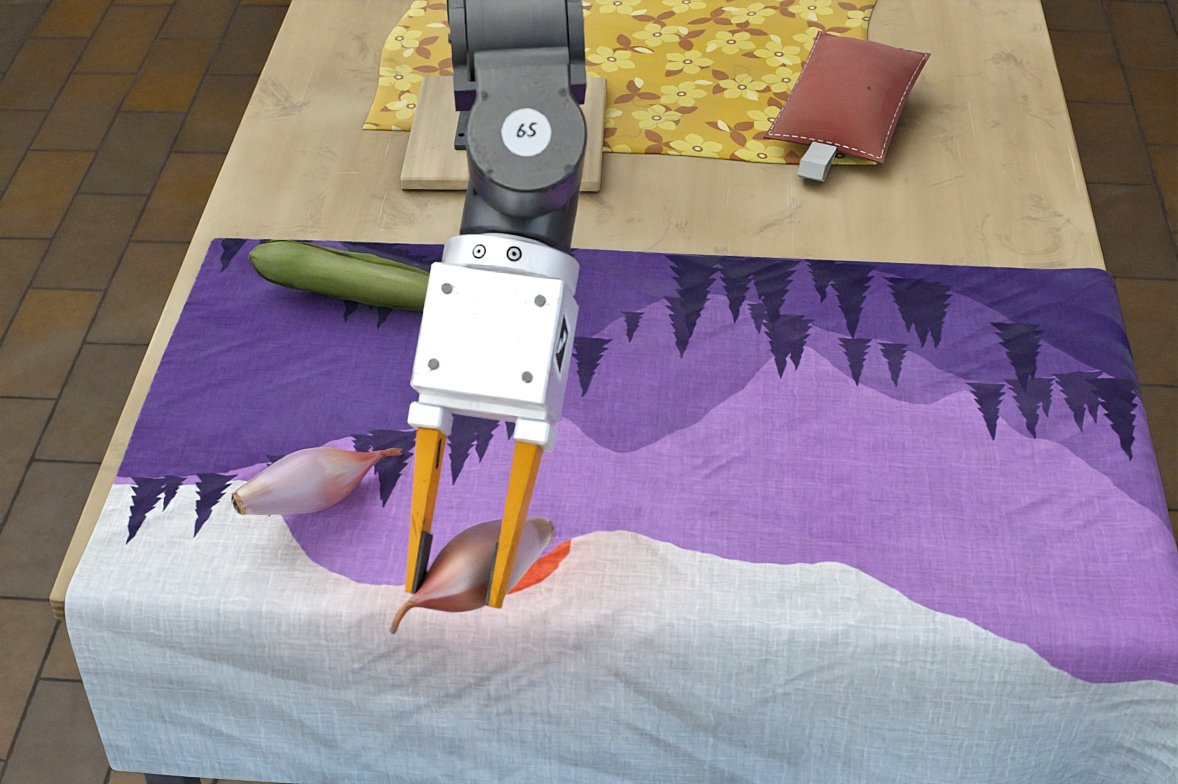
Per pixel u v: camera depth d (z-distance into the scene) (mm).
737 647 1090
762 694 1113
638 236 1393
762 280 1348
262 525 1164
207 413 1247
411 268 1316
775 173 1455
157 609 1114
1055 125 1505
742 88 1552
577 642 1097
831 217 1408
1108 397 1239
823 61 1497
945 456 1201
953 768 1136
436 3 1673
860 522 1157
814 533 1150
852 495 1175
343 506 1176
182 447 1221
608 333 1304
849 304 1325
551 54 885
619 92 1550
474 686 1127
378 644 1109
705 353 1285
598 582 1120
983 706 1100
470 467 1202
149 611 1115
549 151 879
